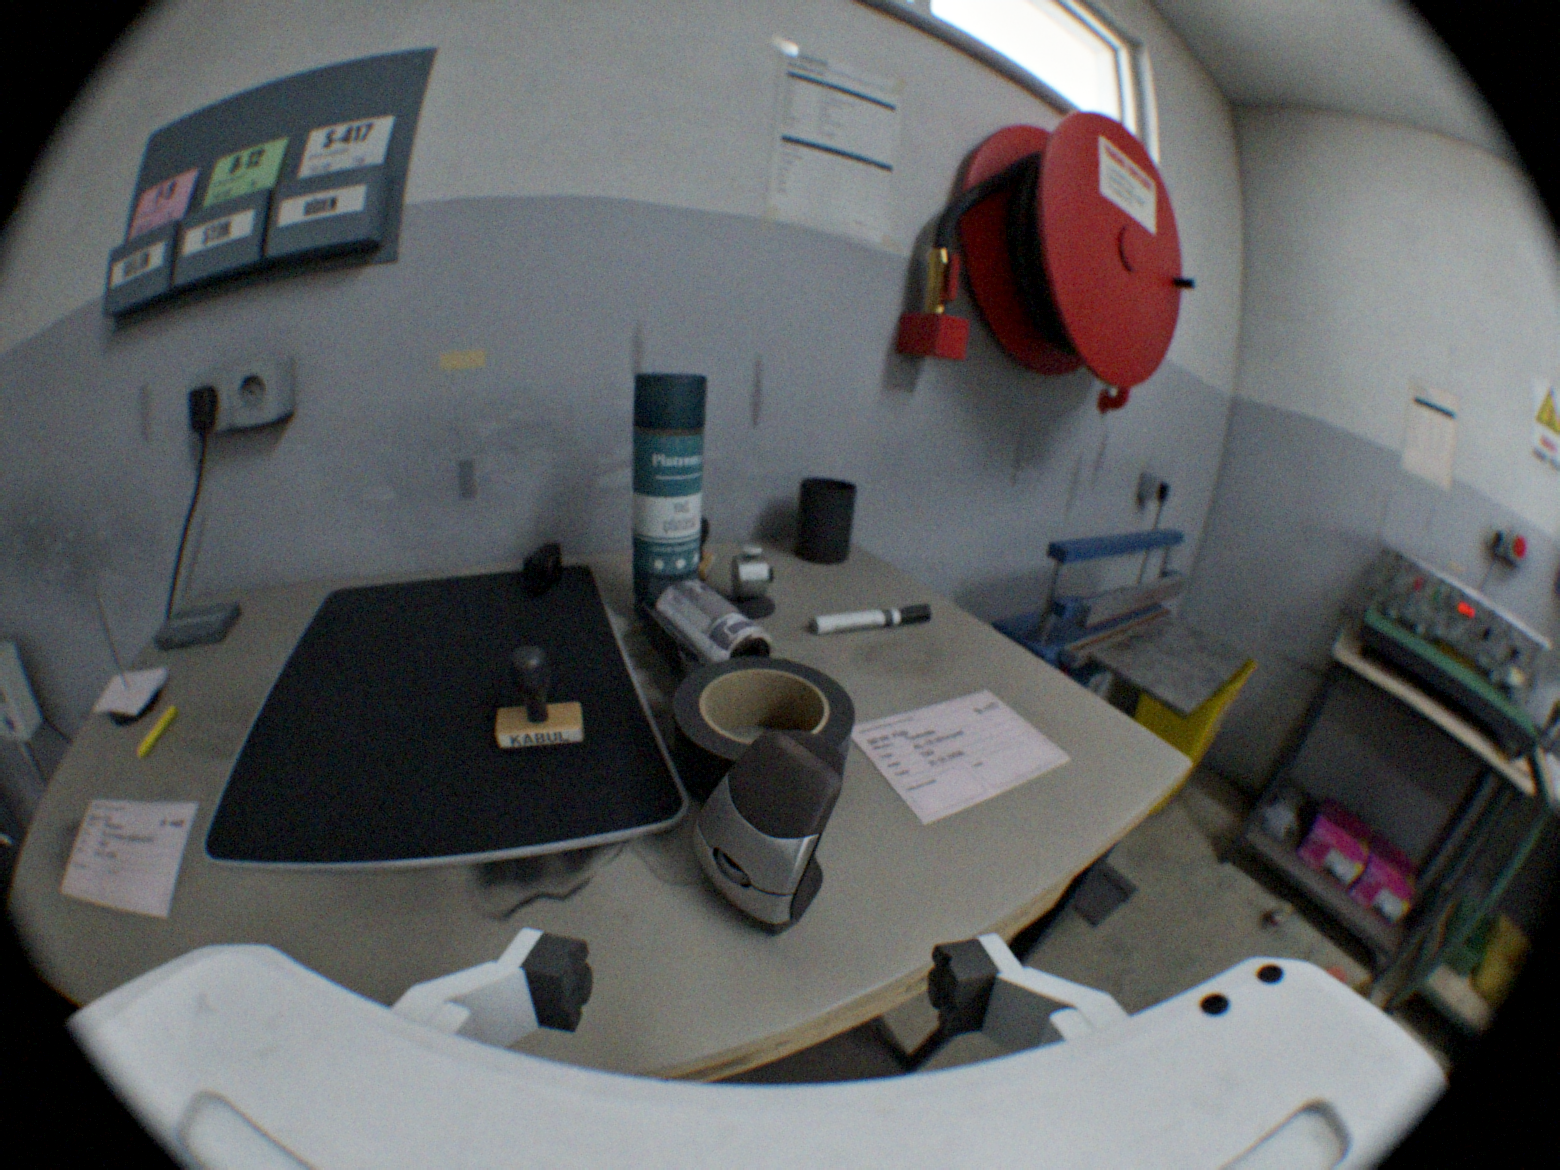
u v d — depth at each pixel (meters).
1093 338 0.676
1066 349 0.793
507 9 0.332
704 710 0.320
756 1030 0.172
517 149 0.440
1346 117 0.506
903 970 0.204
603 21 0.394
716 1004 0.184
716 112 0.514
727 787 0.235
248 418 0.368
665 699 0.404
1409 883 0.523
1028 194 0.633
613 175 0.504
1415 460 0.766
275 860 0.177
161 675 0.249
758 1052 0.241
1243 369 1.348
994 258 0.729
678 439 0.437
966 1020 0.079
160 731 0.209
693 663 0.387
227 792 0.201
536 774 0.303
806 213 0.621
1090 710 0.418
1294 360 1.146
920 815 0.306
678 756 0.317
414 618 0.459
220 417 0.346
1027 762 0.353
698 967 0.202
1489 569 0.484
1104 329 0.681
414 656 0.399
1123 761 0.350
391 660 0.387
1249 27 0.471
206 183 0.234
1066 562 0.792
